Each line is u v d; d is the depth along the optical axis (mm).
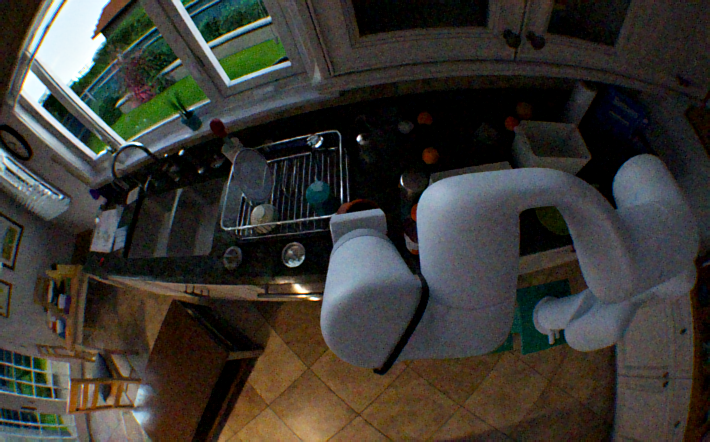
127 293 1975
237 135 1018
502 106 901
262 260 816
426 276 163
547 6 265
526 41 353
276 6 607
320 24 357
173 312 1293
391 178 855
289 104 870
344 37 383
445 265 144
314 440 1166
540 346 553
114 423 1237
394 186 838
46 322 1168
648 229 100
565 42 324
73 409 576
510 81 788
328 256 777
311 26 357
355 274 151
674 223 87
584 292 408
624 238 101
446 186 148
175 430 907
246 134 1020
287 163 946
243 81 866
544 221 662
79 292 1278
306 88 885
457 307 143
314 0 314
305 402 1307
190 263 874
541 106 869
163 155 1076
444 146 870
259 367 1462
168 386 1060
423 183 554
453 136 882
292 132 1038
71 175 1054
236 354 1211
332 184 888
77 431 920
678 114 494
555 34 322
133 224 1108
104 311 1941
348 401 1272
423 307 135
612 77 342
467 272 135
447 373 1238
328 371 1386
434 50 408
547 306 557
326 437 1169
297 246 808
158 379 1087
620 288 109
